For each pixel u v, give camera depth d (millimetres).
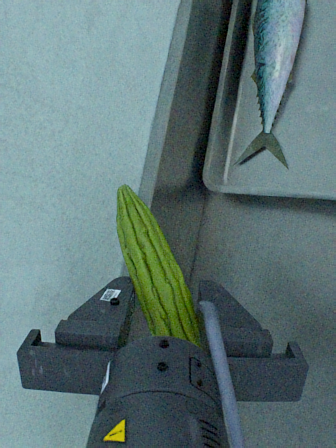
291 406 377
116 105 356
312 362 376
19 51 258
